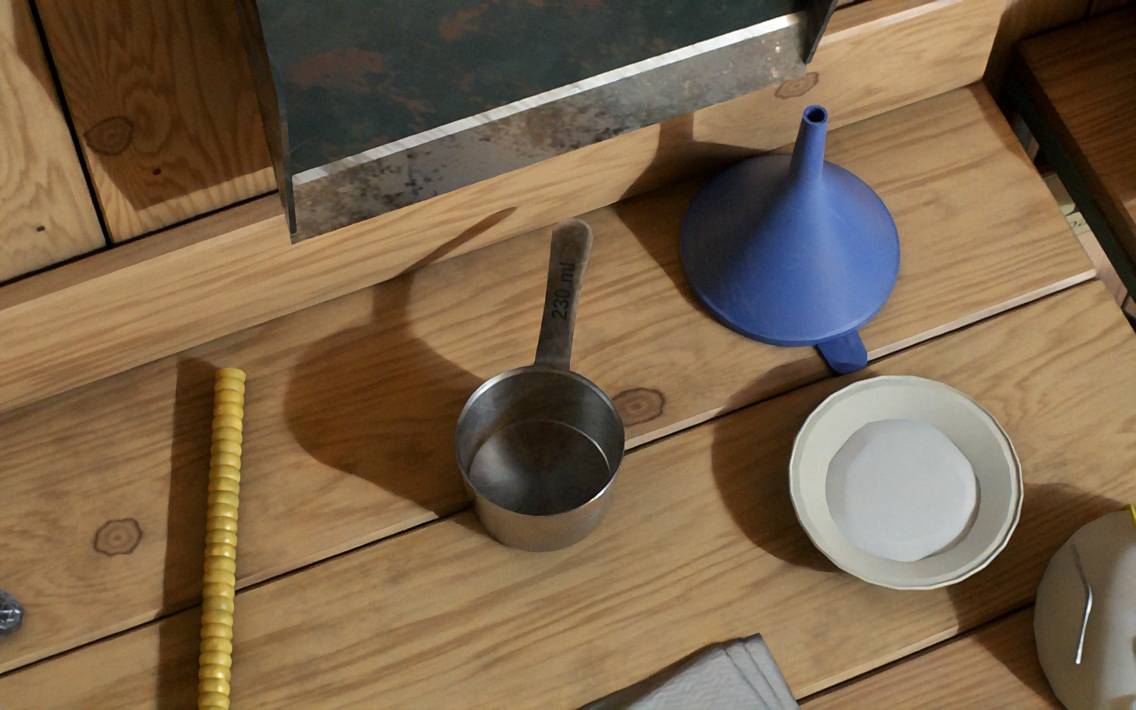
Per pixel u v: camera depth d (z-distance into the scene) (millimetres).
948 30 1110
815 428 1043
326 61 863
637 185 1121
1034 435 1066
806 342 1085
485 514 1013
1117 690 967
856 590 1025
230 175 1004
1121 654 965
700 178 1138
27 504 1041
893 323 1097
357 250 1067
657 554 1033
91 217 989
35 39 867
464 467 1032
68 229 990
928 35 1107
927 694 999
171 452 1056
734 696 995
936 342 1092
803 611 1019
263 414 1067
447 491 1048
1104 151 1151
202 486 1047
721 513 1044
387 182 930
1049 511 1046
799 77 1092
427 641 1009
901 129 1156
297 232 934
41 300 995
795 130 1137
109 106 923
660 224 1124
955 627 1016
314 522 1039
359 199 932
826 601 1022
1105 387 1080
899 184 1138
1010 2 1152
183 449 1057
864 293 1086
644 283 1106
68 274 1001
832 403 1049
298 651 1006
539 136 946
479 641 1010
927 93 1159
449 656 1006
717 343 1090
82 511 1039
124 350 1058
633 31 918
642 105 957
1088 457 1061
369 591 1021
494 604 1019
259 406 1069
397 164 922
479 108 917
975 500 1036
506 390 1033
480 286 1104
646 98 954
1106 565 984
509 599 1021
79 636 1007
